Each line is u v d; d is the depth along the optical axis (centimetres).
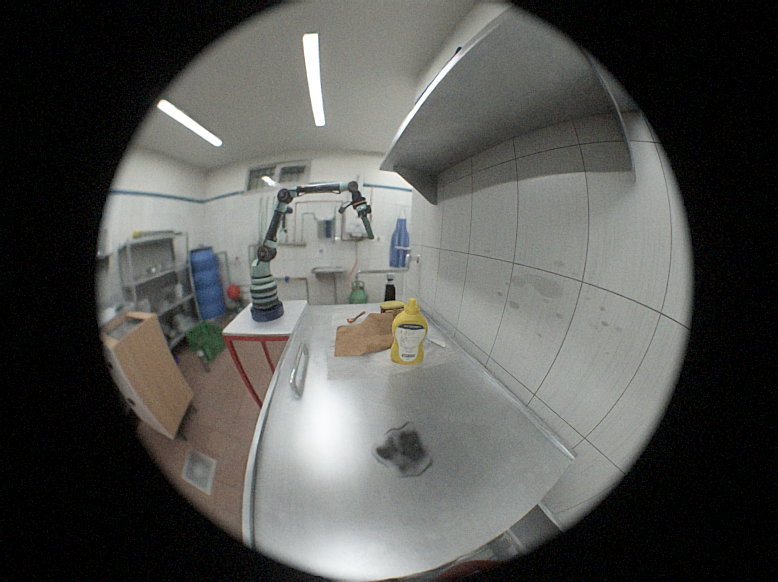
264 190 189.8
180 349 85.5
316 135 157.6
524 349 33.5
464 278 59.6
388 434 23.5
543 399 24.3
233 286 186.6
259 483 7.1
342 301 271.7
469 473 14.1
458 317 63.1
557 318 25.4
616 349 10.2
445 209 68.7
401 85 81.7
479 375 38.7
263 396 93.8
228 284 201.8
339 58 44.5
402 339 42.0
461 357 47.2
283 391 28.9
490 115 23.1
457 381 37.4
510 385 35.7
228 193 164.3
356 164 220.5
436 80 17.2
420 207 92.9
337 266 254.0
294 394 28.3
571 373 19.2
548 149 20.4
